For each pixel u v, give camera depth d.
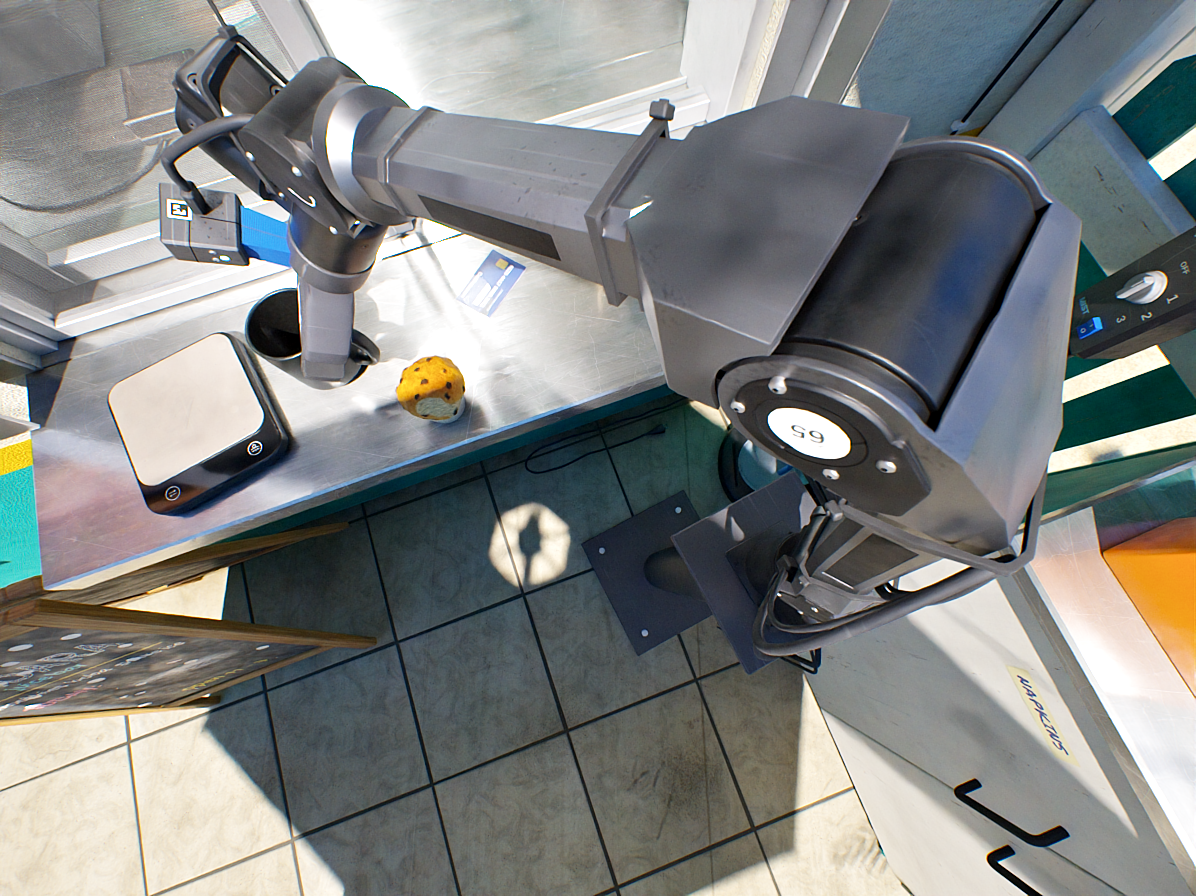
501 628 1.349
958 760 0.709
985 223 0.109
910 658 0.737
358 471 0.514
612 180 0.132
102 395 0.540
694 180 0.126
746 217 0.118
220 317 0.562
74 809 1.259
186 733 1.298
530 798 1.246
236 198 0.303
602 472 1.452
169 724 1.305
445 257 0.576
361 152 0.191
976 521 0.139
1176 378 0.678
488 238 0.178
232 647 0.954
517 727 1.288
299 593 1.382
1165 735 0.431
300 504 0.519
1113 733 0.441
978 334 0.109
